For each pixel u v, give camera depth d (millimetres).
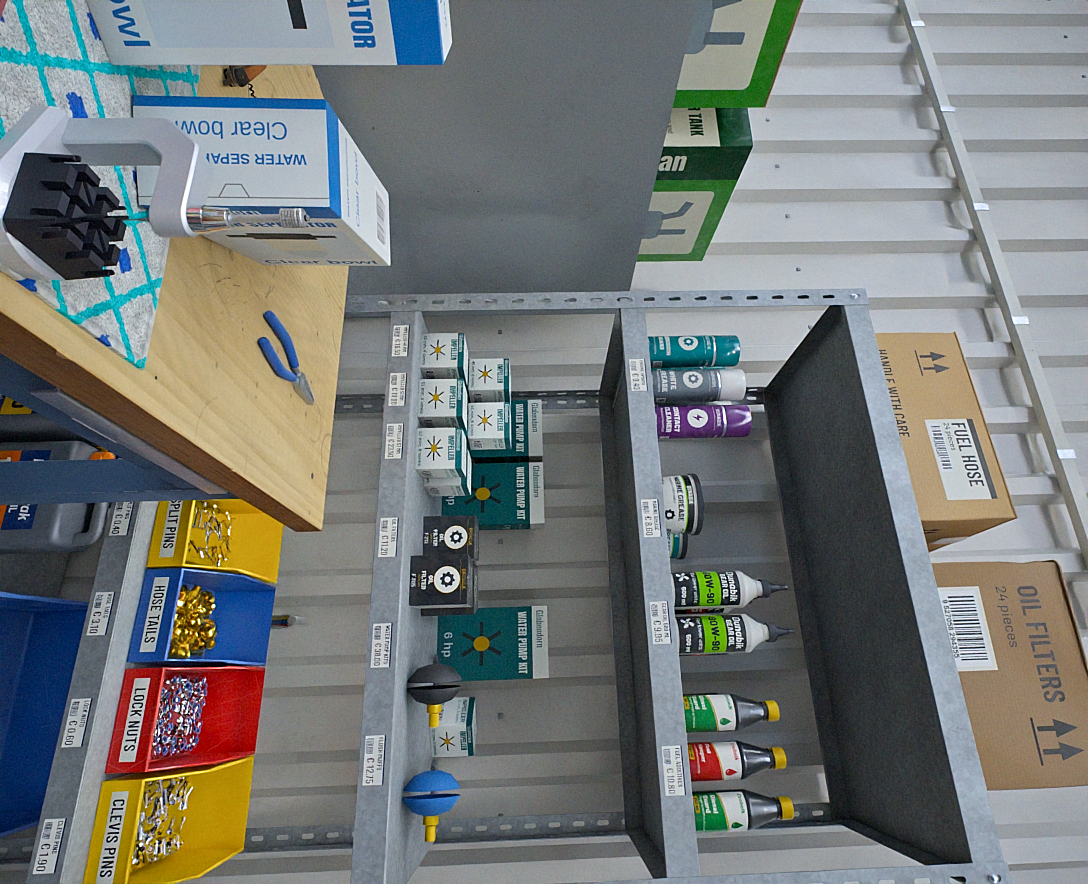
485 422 1292
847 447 1306
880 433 1132
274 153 506
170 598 1045
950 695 976
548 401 1659
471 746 1256
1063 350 1782
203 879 1281
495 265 1475
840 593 1351
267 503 790
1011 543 1610
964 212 1993
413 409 1152
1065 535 1621
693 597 1088
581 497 1590
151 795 1028
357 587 1497
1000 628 1078
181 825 1113
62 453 1163
